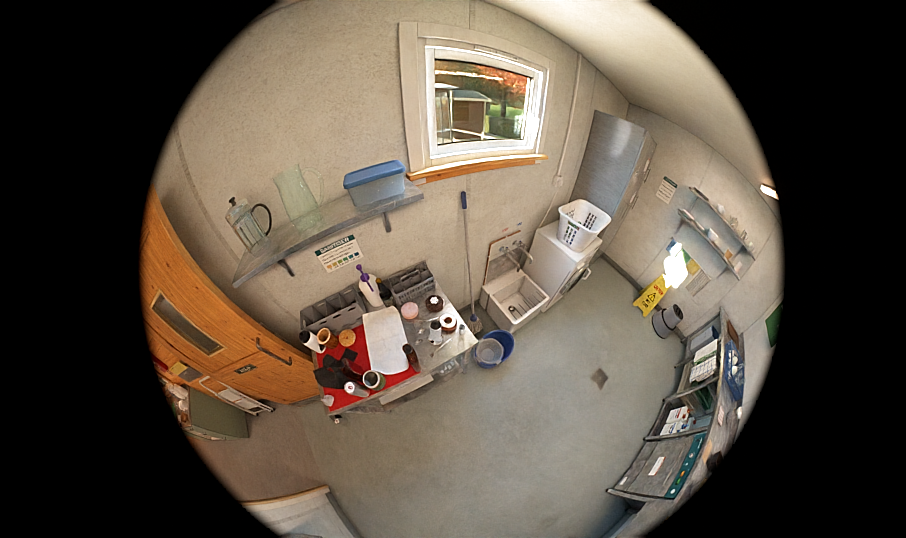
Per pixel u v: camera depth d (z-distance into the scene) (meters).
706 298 0.993
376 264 0.943
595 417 1.112
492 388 1.426
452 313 0.959
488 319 1.896
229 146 0.194
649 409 0.974
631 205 1.792
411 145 0.630
